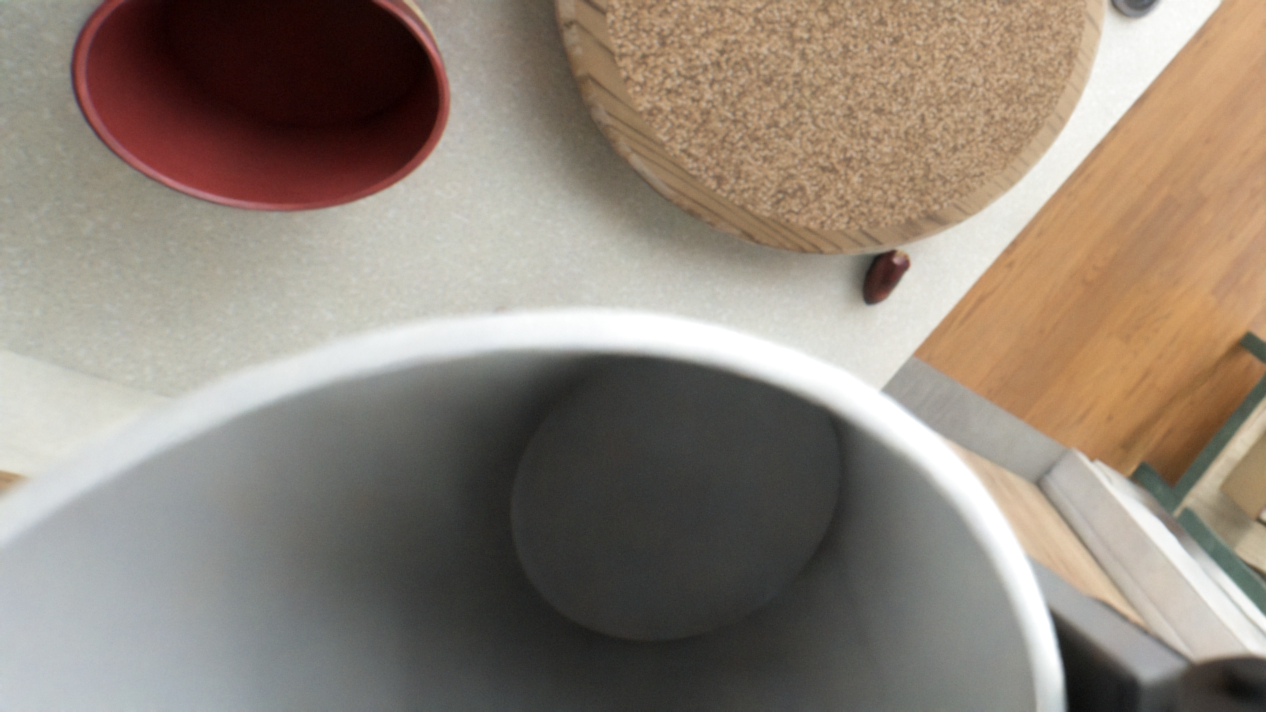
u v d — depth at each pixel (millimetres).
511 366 89
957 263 587
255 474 70
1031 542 1597
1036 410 1927
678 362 153
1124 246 1899
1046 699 72
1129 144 1794
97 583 62
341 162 336
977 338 1744
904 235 513
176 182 288
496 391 105
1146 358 2090
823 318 541
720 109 423
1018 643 74
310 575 92
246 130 335
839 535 153
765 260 503
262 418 58
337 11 350
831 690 122
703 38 406
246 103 344
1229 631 1625
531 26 393
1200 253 2064
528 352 72
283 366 55
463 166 397
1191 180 1949
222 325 367
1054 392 1940
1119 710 69
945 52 484
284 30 342
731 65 418
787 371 66
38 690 62
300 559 89
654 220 457
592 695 131
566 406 146
